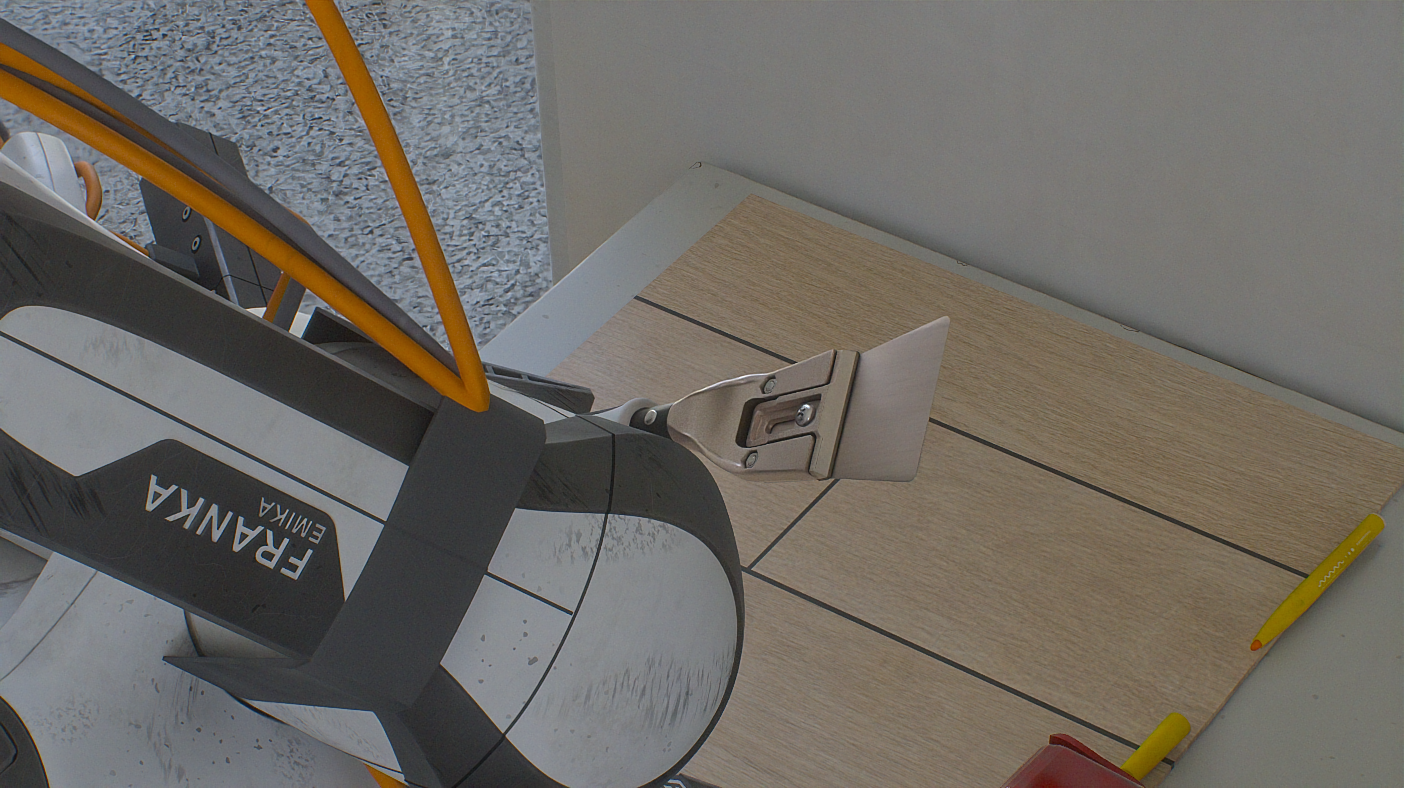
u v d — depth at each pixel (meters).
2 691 0.799
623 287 1.559
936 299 1.539
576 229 1.738
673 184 1.618
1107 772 1.230
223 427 0.698
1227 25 1.415
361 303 0.715
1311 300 1.471
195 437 0.695
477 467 0.732
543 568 0.749
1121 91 1.469
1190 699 1.342
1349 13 1.374
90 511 0.686
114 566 0.694
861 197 1.601
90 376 0.679
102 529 0.689
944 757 1.322
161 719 0.812
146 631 0.811
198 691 0.824
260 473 0.705
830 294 1.545
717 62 1.608
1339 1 1.374
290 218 0.706
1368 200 1.422
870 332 1.523
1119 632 1.372
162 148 0.699
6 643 0.814
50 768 0.786
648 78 1.643
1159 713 1.336
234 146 1.212
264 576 0.712
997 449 1.460
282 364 0.707
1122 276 1.530
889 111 1.559
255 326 0.703
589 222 1.729
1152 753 1.307
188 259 1.146
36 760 0.787
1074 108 1.491
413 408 0.730
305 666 0.731
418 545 0.728
